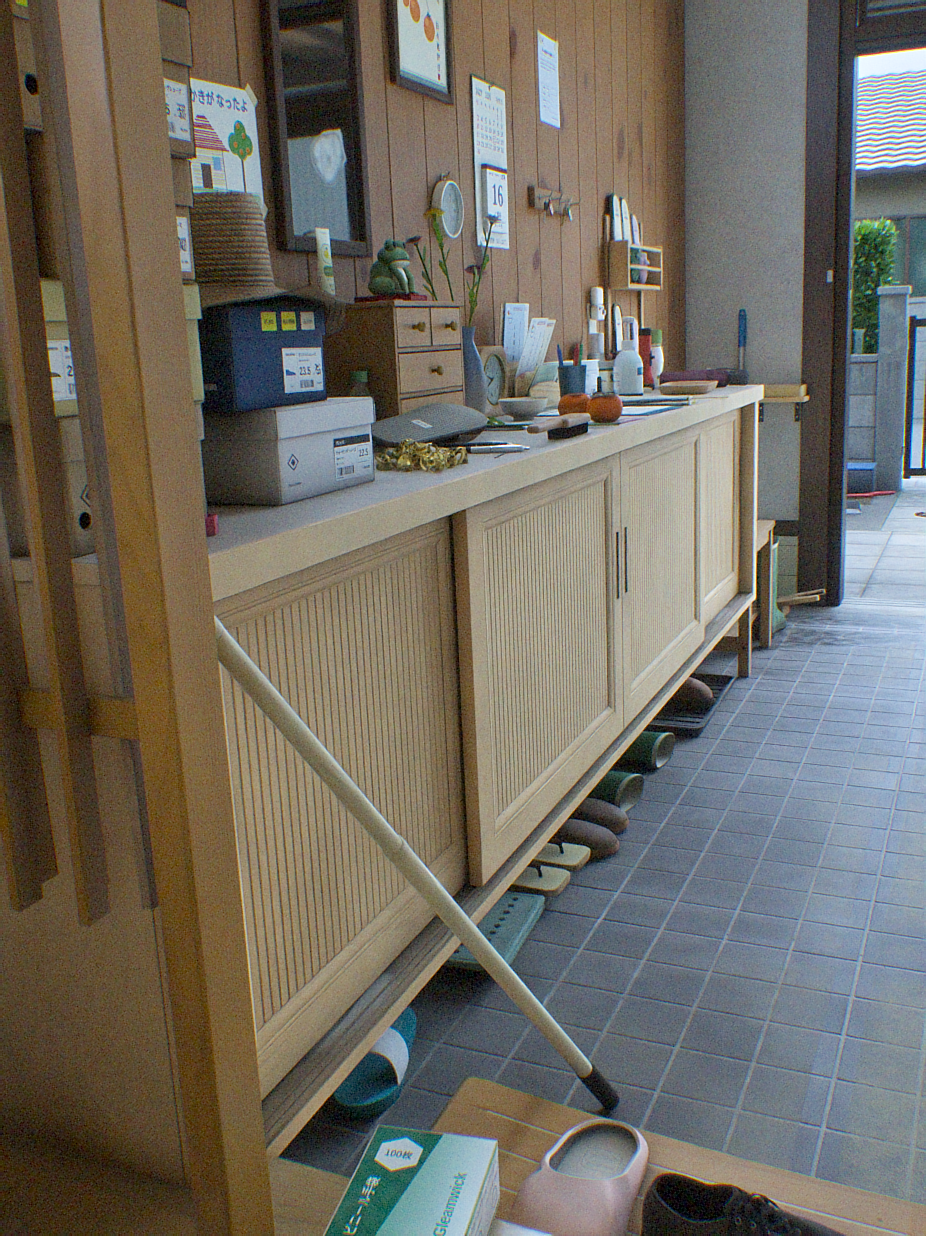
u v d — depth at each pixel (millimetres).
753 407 3345
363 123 2124
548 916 2209
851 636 4050
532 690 1855
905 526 6113
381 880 1472
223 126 1776
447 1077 1741
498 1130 1418
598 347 3299
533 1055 1785
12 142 817
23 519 1045
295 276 1984
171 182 840
